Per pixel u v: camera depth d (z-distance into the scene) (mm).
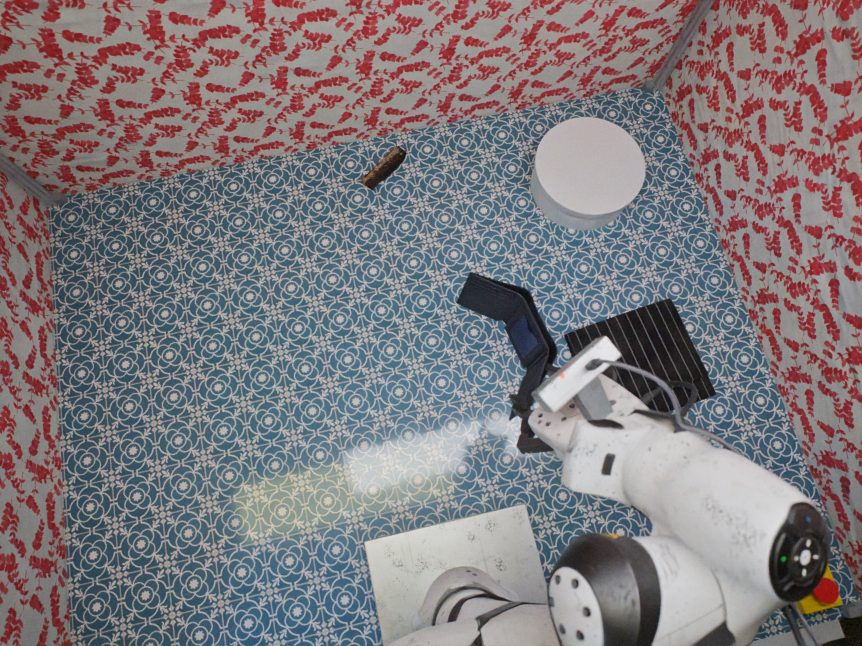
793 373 1069
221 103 1063
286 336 1142
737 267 1167
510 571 1012
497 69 1143
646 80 1289
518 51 1107
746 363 1136
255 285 1170
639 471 508
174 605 1008
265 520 1048
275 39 950
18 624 879
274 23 919
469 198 1228
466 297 826
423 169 1246
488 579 986
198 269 1178
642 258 1194
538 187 1169
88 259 1182
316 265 1183
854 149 839
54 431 1071
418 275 1179
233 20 897
